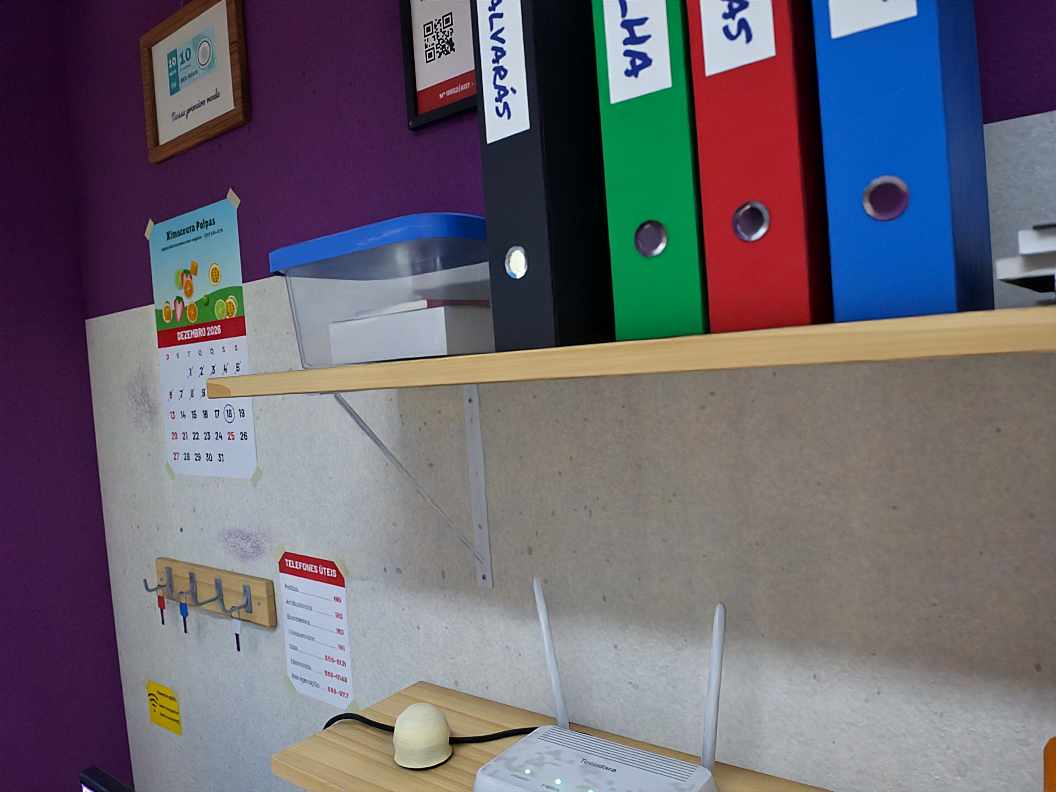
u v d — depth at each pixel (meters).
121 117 1.306
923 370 0.572
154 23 1.218
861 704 0.618
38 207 1.389
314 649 1.071
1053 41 0.504
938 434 0.569
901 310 0.370
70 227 1.434
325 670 1.059
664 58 0.436
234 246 1.117
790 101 0.394
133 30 1.262
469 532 0.872
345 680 1.033
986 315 0.331
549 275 0.494
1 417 1.330
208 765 1.291
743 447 0.665
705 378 0.682
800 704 0.649
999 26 0.523
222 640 1.226
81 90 1.397
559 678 0.742
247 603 1.135
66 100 1.432
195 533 1.251
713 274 0.429
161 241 1.247
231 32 1.059
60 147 1.422
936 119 0.354
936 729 0.583
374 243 0.635
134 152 1.285
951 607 0.571
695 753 0.715
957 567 0.567
